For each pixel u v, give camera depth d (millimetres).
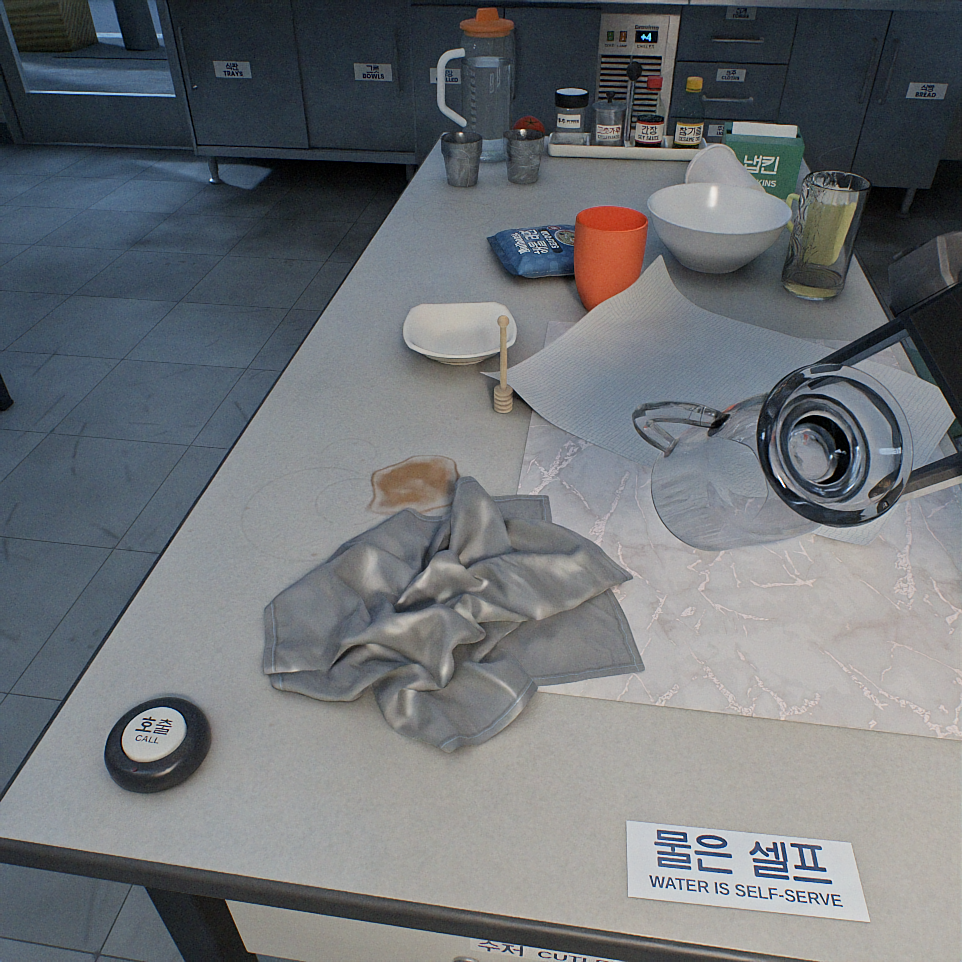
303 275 2979
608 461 810
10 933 1182
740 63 3122
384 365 963
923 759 548
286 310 2758
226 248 3180
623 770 543
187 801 526
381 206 3540
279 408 890
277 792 531
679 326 1034
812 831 509
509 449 829
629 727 569
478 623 636
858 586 673
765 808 521
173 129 4167
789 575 684
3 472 2053
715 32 3068
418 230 1296
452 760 549
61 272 3010
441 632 595
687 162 1568
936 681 597
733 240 1085
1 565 1788
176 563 700
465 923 471
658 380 930
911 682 596
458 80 3277
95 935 1180
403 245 1248
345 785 535
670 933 461
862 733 565
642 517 743
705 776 539
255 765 546
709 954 454
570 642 623
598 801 525
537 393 899
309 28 3314
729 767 544
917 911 470
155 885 501
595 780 537
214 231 3320
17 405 2298
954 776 538
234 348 2552
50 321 2701
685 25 3069
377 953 526
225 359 2498
